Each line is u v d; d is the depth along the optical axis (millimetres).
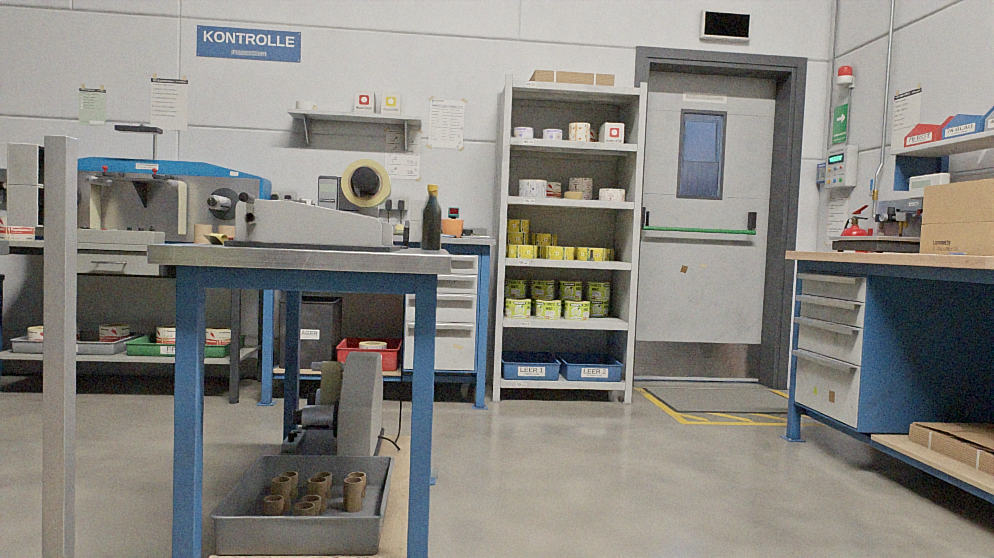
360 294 4140
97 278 3993
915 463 2471
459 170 4153
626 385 3816
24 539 1888
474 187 4168
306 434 2296
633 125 3900
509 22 4131
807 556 1978
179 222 3659
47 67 3903
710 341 4572
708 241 4532
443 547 1942
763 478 2651
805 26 4304
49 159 1248
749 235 4556
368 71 4070
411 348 3538
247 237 1407
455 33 4105
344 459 1894
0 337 3674
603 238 4239
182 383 1372
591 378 3820
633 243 3775
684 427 3372
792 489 2540
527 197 3707
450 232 3625
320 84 4049
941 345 2717
